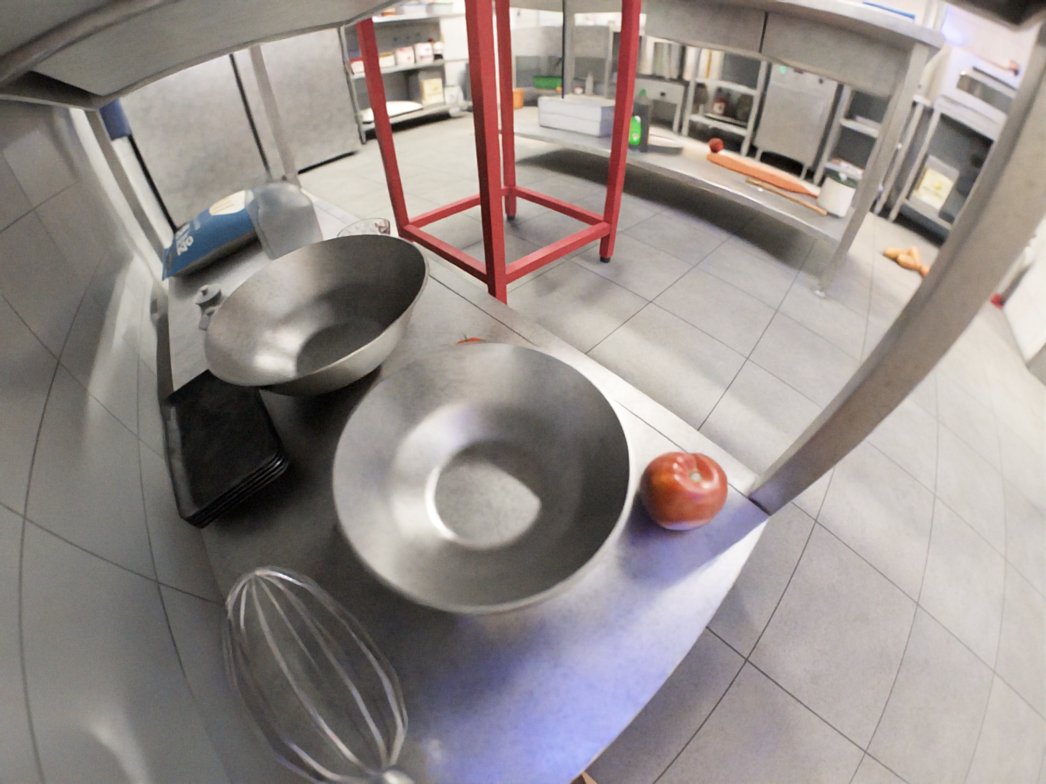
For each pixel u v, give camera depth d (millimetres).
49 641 126
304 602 323
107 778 89
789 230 1308
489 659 291
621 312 919
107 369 454
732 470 404
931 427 612
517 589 252
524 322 596
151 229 898
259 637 293
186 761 165
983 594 329
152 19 144
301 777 269
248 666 369
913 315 163
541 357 383
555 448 386
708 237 1212
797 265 1102
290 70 1609
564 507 343
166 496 463
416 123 2990
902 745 231
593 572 342
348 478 308
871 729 270
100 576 228
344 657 289
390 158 862
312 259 578
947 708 233
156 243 936
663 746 339
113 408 425
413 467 380
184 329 662
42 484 207
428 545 322
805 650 387
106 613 207
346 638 301
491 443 414
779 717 331
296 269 570
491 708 261
